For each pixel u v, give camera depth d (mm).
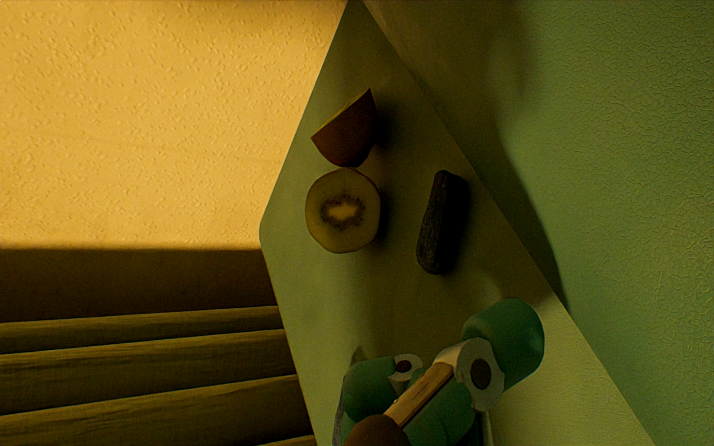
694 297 166
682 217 168
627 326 192
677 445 186
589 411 295
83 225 581
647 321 182
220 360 638
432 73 285
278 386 645
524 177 228
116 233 606
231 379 652
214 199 640
